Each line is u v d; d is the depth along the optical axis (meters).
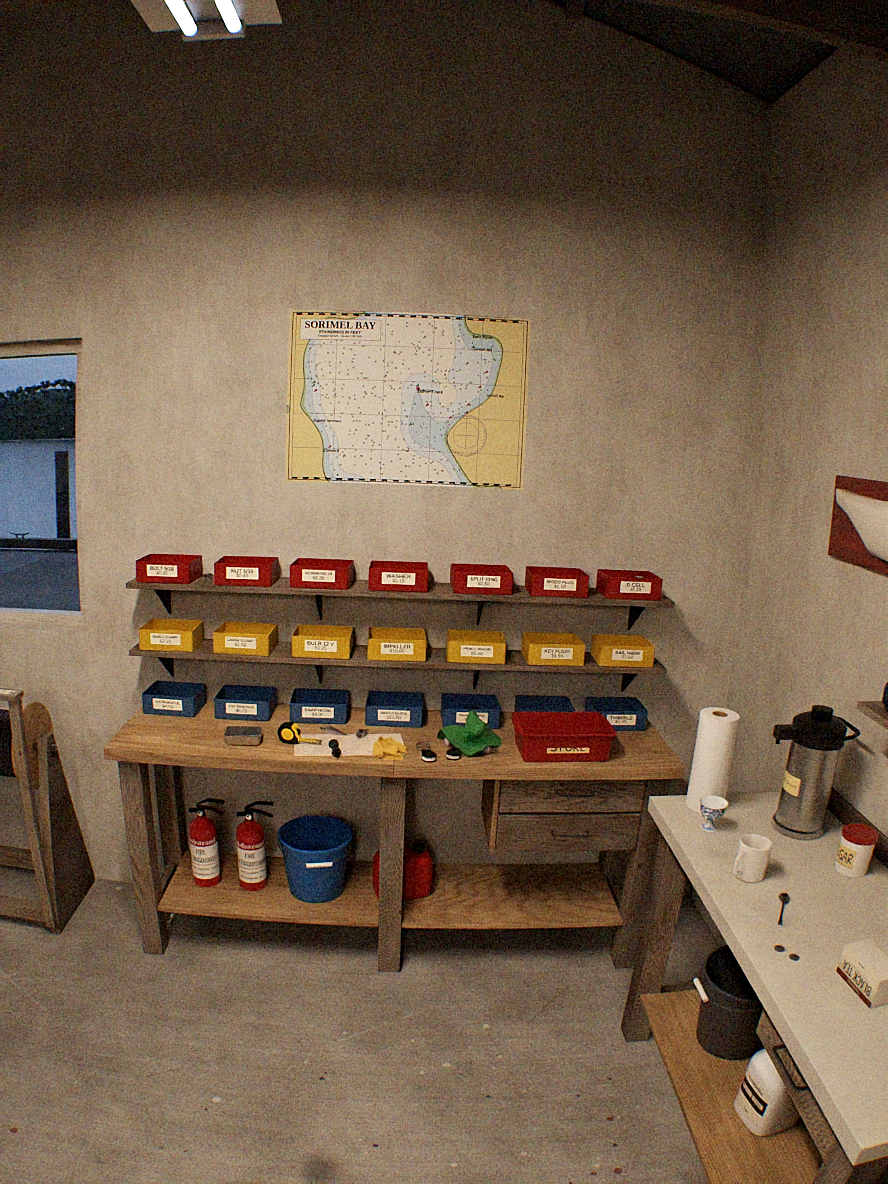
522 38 2.327
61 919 2.591
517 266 2.515
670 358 2.591
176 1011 2.258
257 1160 1.694
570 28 2.318
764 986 1.289
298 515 2.683
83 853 2.850
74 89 2.315
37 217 2.419
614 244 2.502
